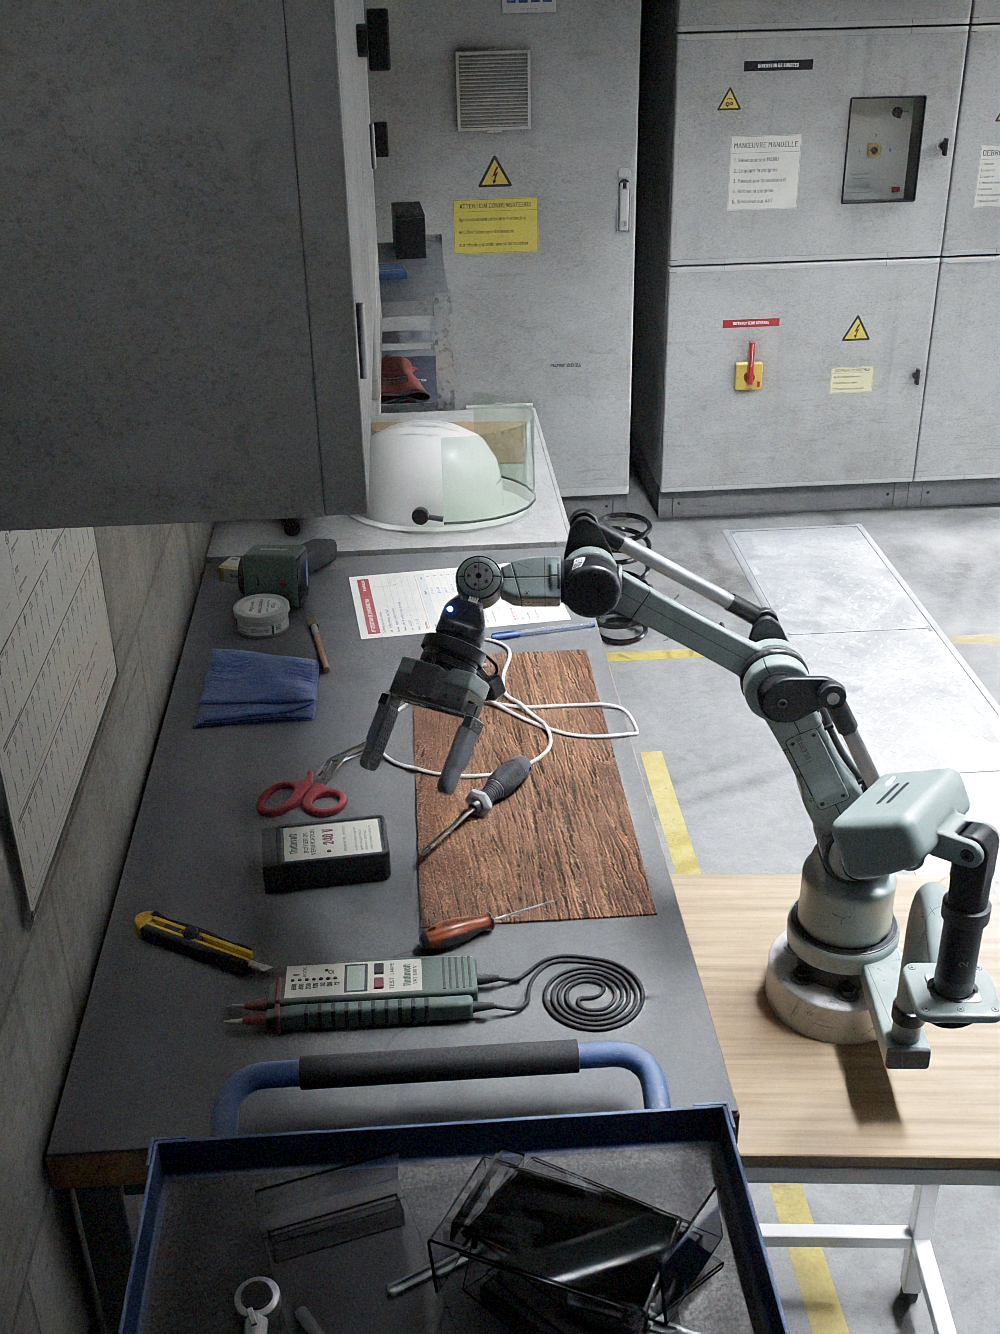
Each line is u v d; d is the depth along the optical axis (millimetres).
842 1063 1429
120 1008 1335
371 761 1272
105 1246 1275
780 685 1289
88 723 1404
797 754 1353
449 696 1249
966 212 4143
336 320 923
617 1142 1136
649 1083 1173
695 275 4178
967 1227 2132
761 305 4232
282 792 1653
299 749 1736
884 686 3574
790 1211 2164
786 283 4206
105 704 1482
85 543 1428
